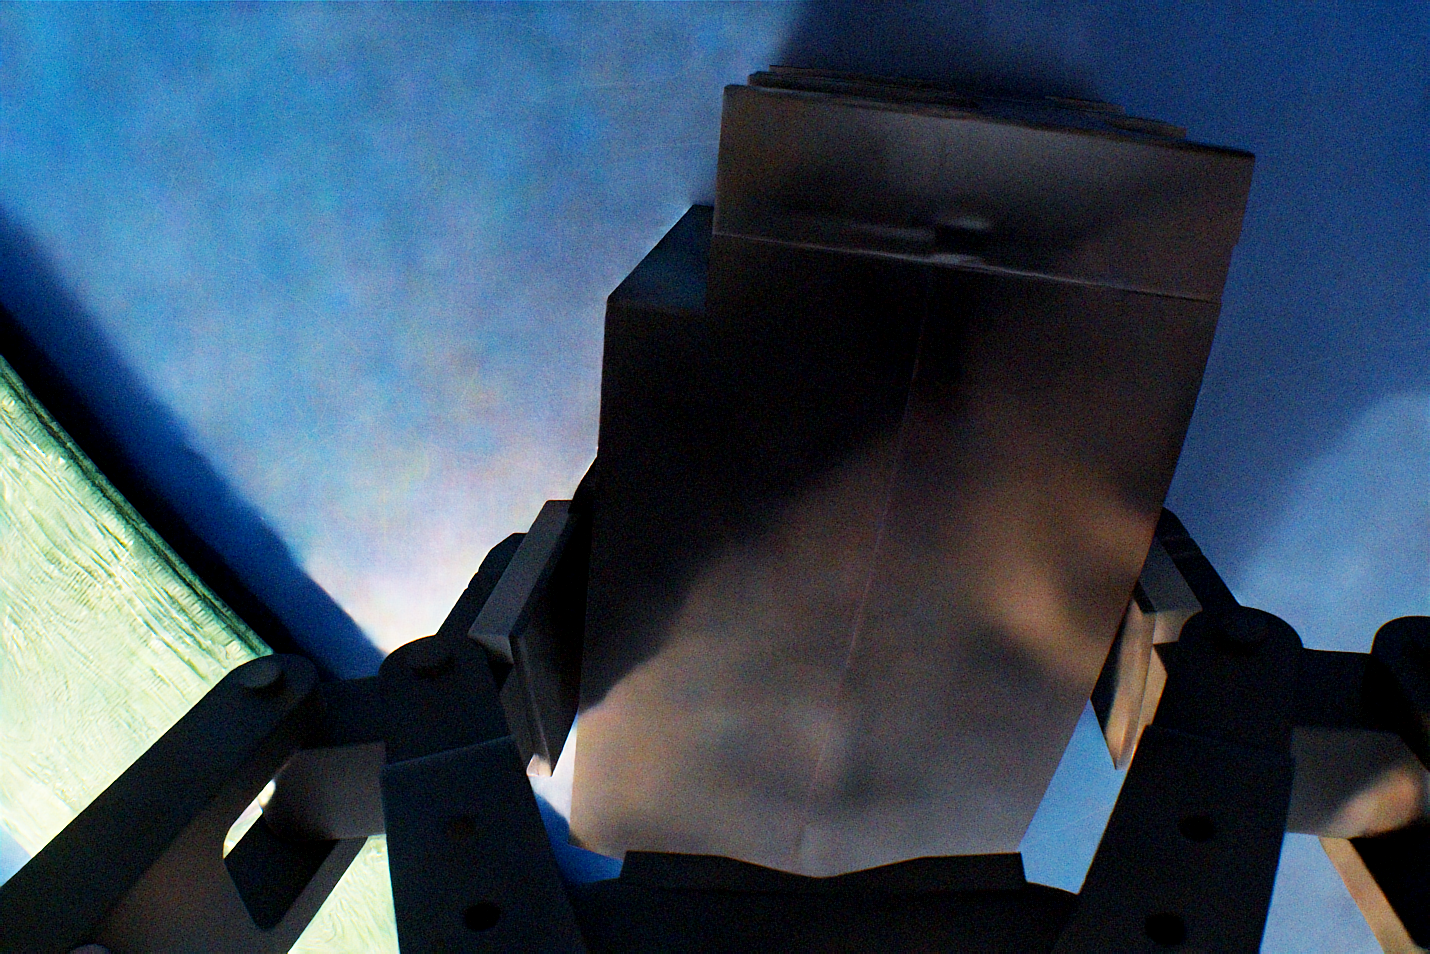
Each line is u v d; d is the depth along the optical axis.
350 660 0.190
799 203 0.081
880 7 0.117
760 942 0.051
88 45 0.170
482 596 0.112
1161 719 0.060
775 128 0.080
